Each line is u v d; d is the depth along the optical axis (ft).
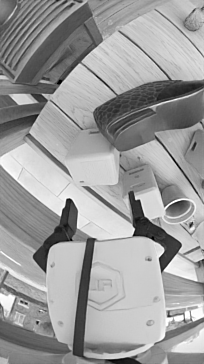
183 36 0.576
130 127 0.582
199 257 2.102
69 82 0.823
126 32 0.607
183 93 0.602
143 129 0.638
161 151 1.081
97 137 0.817
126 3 1.260
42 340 0.266
